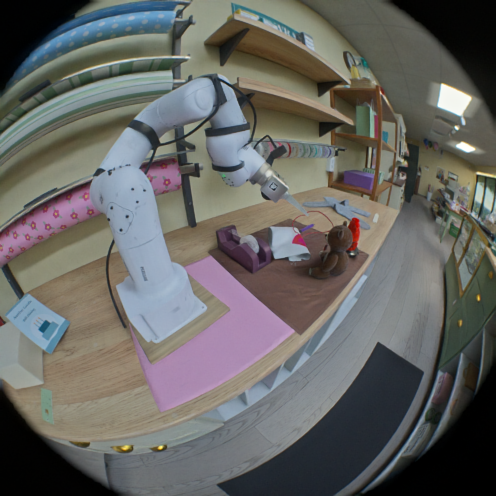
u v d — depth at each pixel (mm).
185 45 349
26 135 119
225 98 278
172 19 171
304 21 453
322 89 773
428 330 797
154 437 201
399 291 1301
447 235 2105
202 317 316
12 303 230
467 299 454
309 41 402
